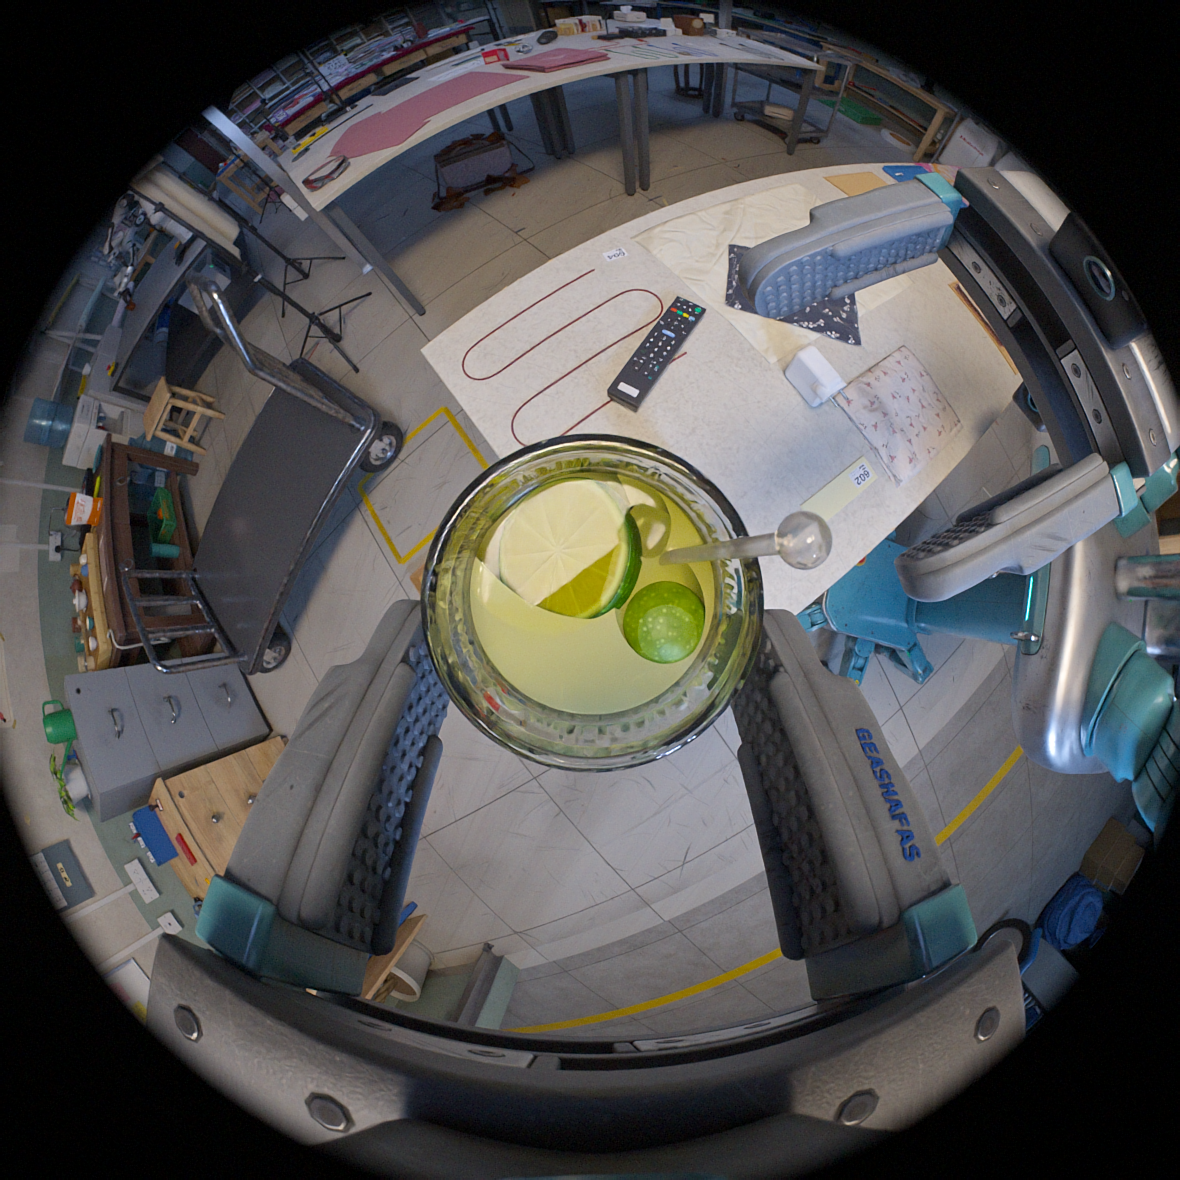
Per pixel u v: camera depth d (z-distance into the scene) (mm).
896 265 67
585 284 476
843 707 58
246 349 536
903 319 416
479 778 1304
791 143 981
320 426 1047
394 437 1228
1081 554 186
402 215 1333
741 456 459
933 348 410
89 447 838
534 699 96
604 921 1263
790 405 449
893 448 422
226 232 640
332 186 551
